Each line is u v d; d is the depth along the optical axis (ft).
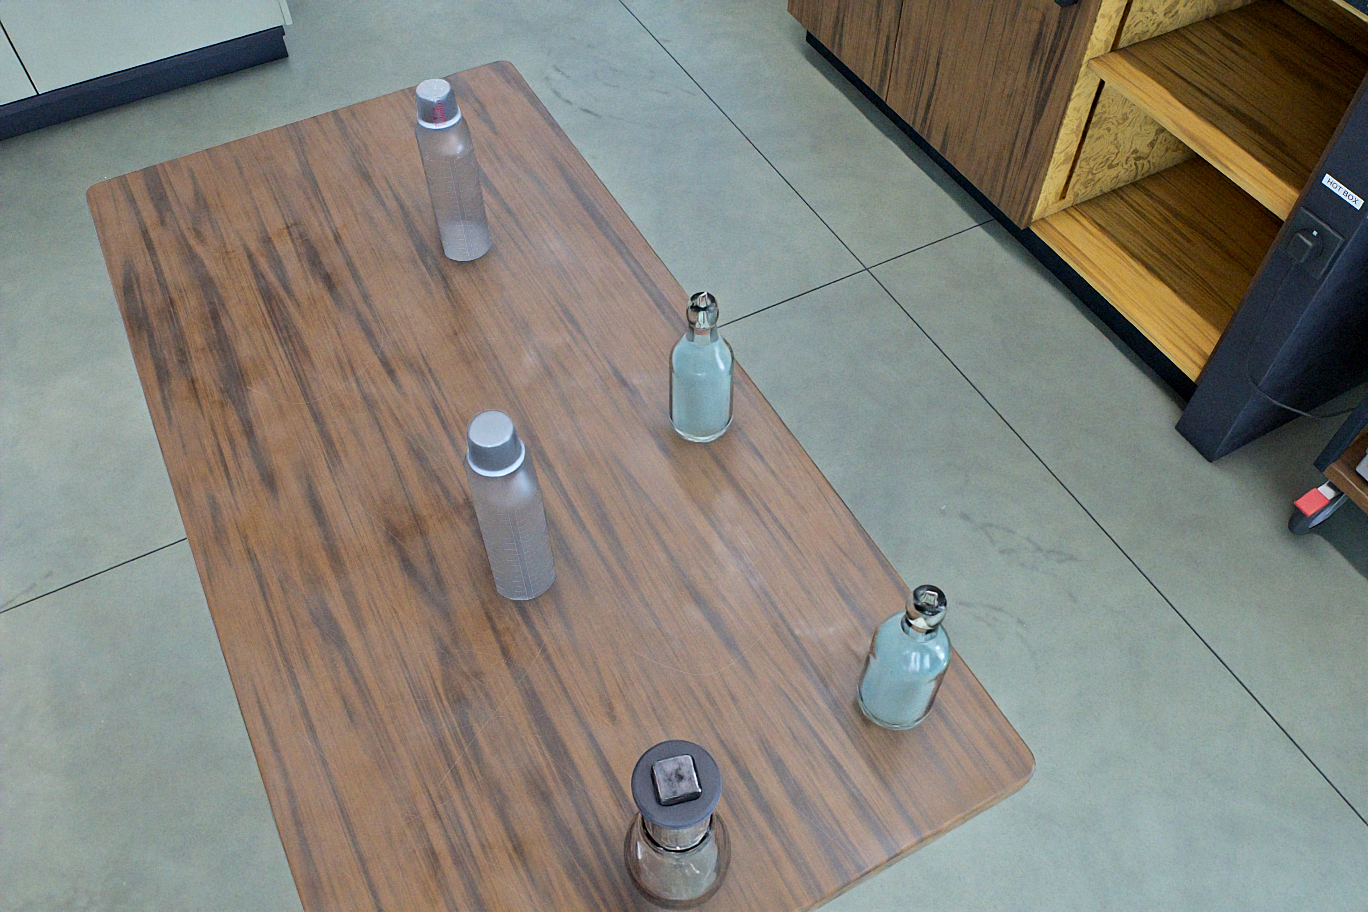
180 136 8.759
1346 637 6.035
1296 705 5.793
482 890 2.869
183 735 5.702
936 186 8.360
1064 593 6.213
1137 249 7.355
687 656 3.279
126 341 7.400
